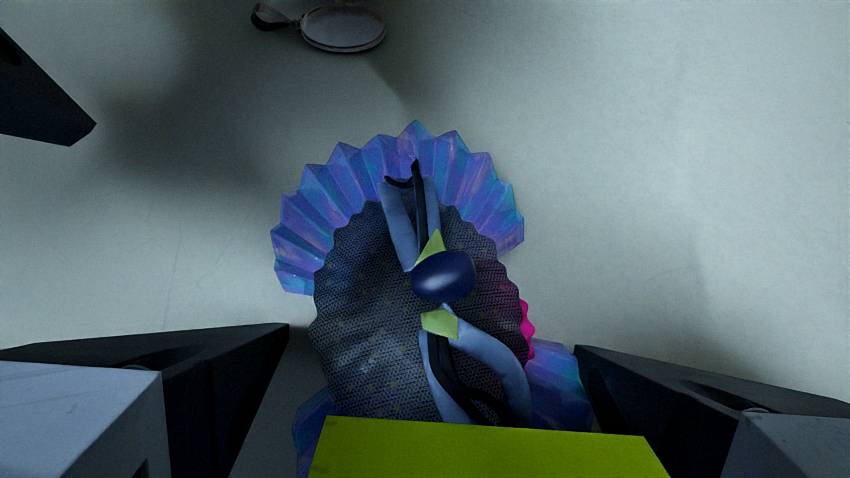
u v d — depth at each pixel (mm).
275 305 141
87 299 141
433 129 170
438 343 107
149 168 162
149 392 60
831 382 132
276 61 184
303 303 141
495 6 199
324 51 187
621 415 101
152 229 152
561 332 138
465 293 108
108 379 60
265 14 196
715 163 165
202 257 147
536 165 164
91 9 196
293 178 161
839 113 175
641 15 197
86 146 166
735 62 186
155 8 197
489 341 108
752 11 199
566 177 162
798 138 170
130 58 184
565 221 154
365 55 186
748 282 145
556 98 177
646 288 144
